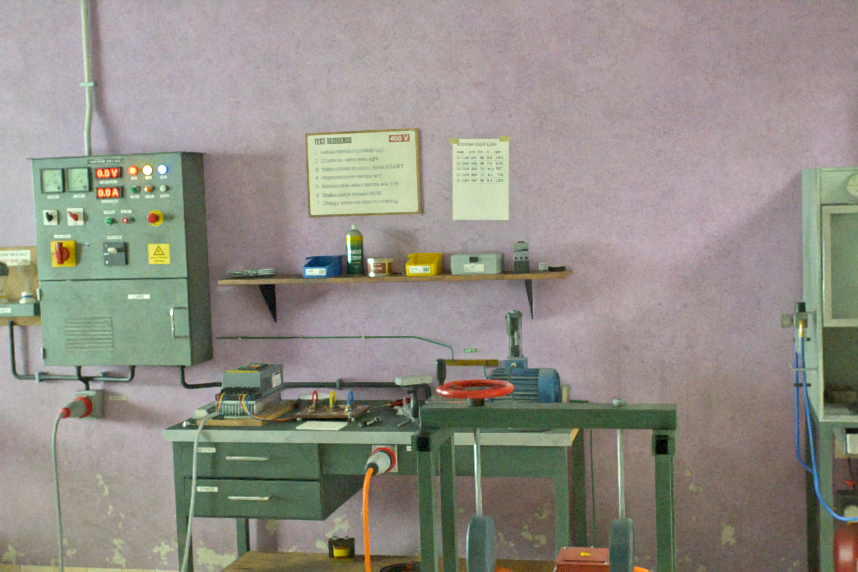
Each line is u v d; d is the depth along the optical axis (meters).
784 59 4.240
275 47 4.650
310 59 4.622
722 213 4.328
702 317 4.373
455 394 2.128
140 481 4.923
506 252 4.513
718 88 4.297
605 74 4.381
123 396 4.907
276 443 4.118
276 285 4.726
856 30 4.179
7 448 5.048
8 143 4.935
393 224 4.601
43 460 5.014
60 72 4.858
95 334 4.689
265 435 4.116
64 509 5.011
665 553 2.033
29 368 4.995
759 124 4.276
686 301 4.381
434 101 4.528
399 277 4.406
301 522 4.781
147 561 4.945
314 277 4.502
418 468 2.117
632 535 2.195
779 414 4.340
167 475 4.894
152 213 4.559
